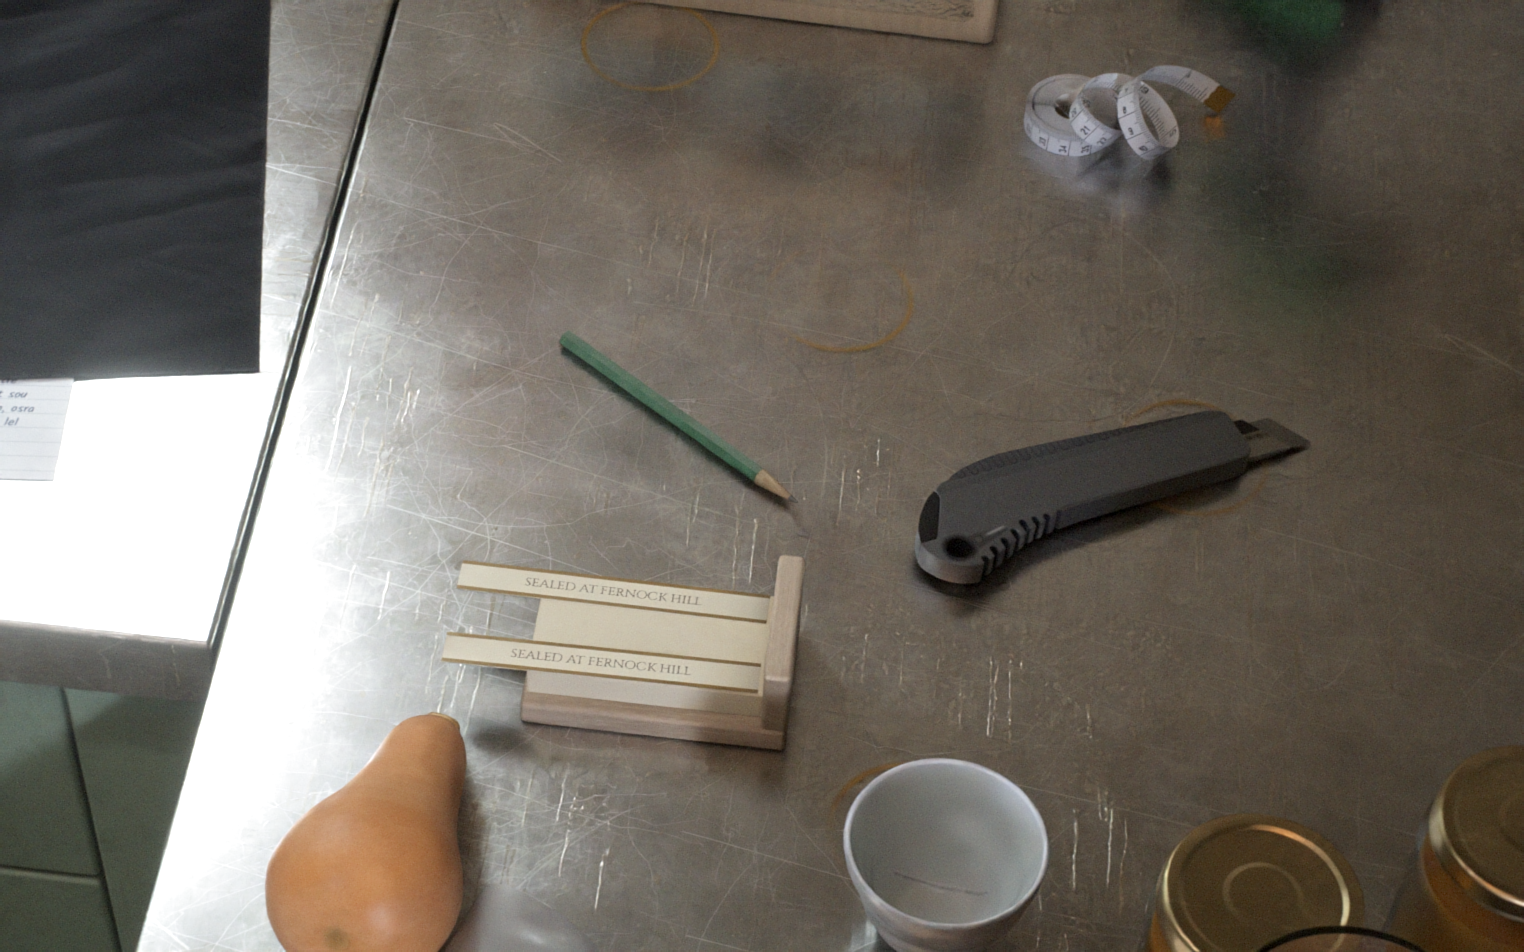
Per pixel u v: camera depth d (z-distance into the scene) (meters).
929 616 1.169
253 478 1.205
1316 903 0.965
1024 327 1.273
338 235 1.296
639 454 1.219
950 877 1.078
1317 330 1.277
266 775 1.111
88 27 1.375
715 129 1.347
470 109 1.350
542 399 1.237
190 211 1.301
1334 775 1.126
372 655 1.148
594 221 1.306
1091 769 1.124
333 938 1.019
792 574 1.123
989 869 1.067
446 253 1.290
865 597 1.175
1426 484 1.222
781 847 1.097
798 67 1.376
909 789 1.059
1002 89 1.370
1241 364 1.262
